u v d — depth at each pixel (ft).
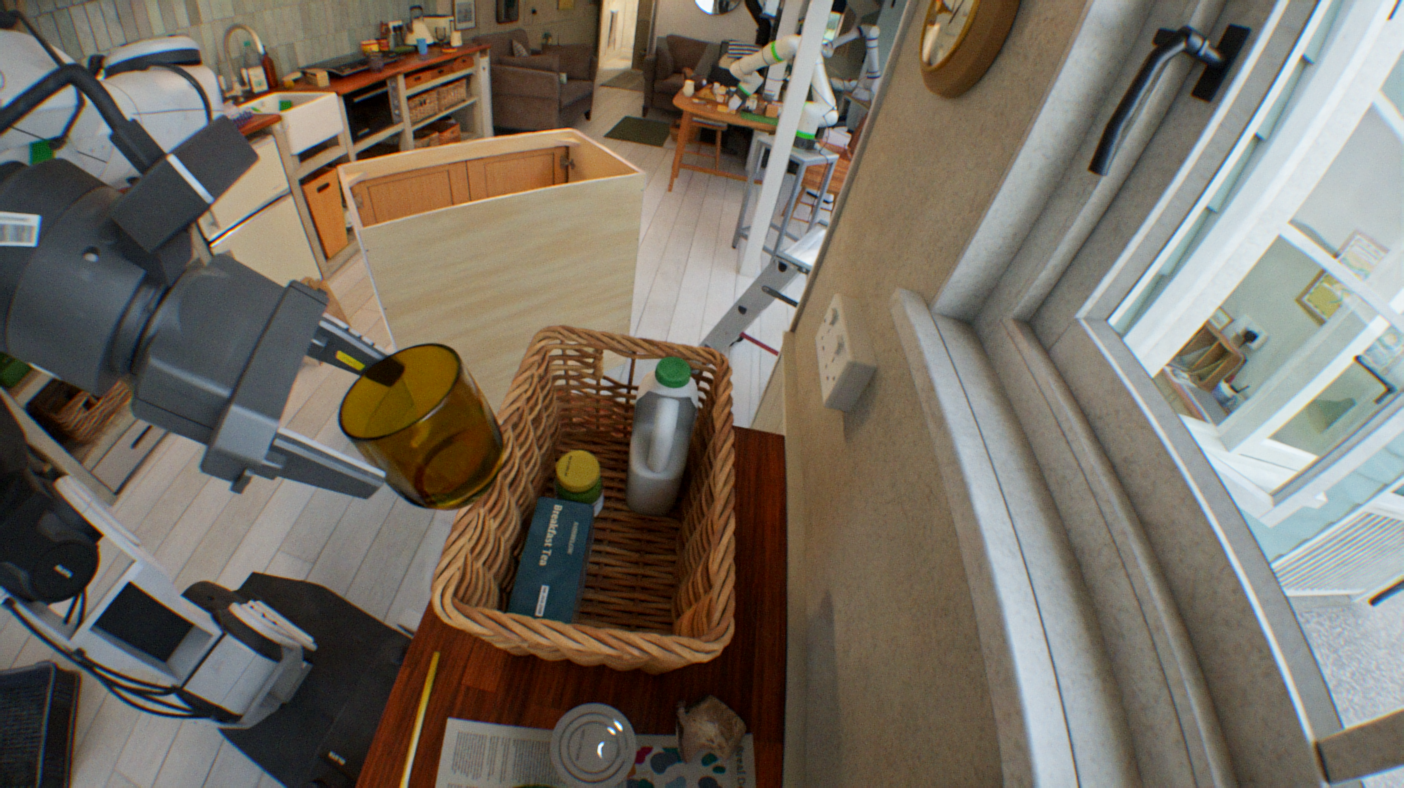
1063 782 0.484
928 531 1.128
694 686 1.564
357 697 2.788
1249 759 0.365
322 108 5.690
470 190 5.240
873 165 2.100
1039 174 1.002
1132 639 0.601
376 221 4.703
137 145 0.320
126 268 0.392
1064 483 0.867
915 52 1.708
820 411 2.279
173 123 0.650
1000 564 0.753
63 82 0.236
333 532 4.196
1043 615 0.686
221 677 1.578
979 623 0.729
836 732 1.282
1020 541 0.796
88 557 1.139
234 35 4.951
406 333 4.093
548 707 1.426
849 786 1.099
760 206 7.975
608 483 2.081
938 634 0.965
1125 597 0.643
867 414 1.700
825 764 1.277
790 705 1.556
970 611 0.881
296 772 2.336
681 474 1.795
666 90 15.469
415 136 9.220
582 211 4.551
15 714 1.809
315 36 6.538
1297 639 0.387
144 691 1.237
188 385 0.465
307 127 5.533
